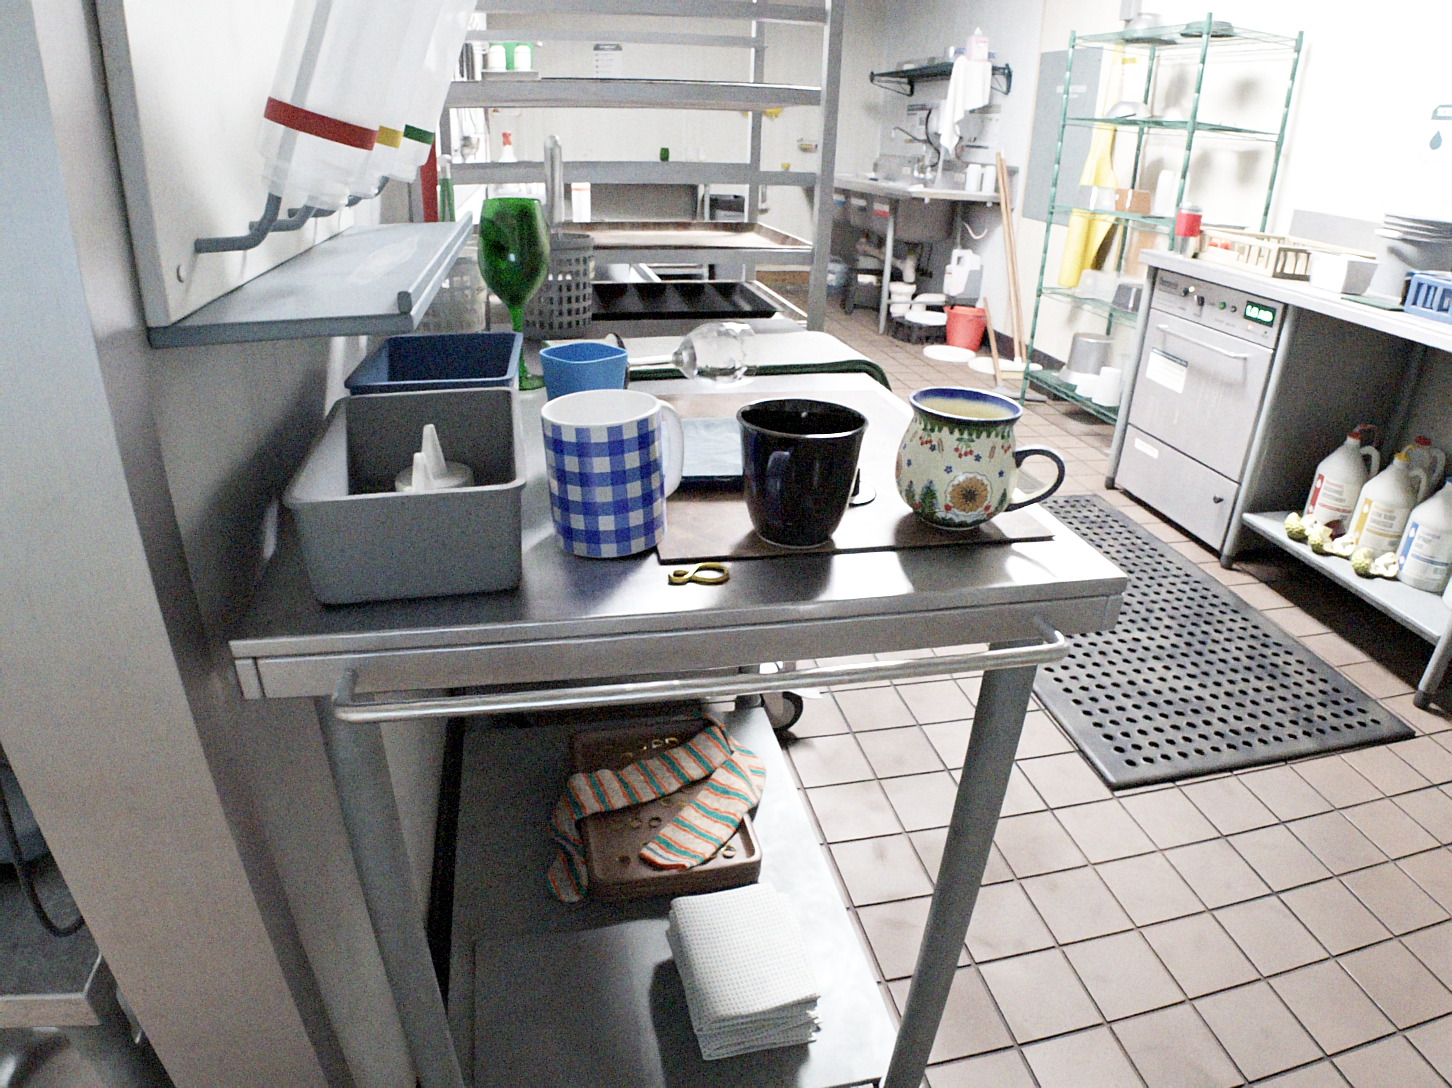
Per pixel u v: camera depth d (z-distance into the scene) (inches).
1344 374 97.95
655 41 63.56
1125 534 112.26
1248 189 124.27
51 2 12.71
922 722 75.75
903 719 76.11
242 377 23.48
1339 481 93.02
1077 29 161.57
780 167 265.60
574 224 69.36
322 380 32.82
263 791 23.11
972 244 215.01
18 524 15.82
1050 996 50.22
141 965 21.50
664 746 57.70
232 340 17.58
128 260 16.29
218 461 21.43
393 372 35.09
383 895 25.09
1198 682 80.87
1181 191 115.05
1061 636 22.42
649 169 52.15
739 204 247.51
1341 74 104.38
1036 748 72.55
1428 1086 42.81
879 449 31.94
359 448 27.41
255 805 22.07
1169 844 61.89
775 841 51.81
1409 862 58.95
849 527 25.60
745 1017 37.46
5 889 25.85
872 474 29.59
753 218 72.42
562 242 44.87
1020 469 134.69
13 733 17.77
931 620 22.81
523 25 233.83
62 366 14.75
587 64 242.02
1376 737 72.50
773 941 41.05
